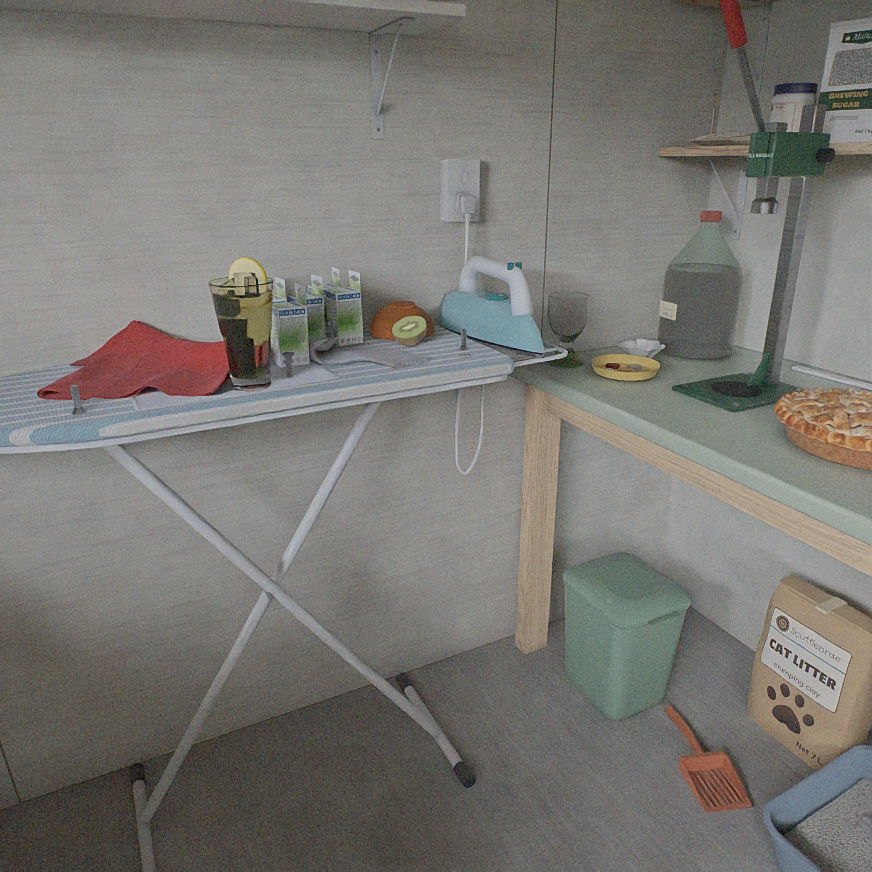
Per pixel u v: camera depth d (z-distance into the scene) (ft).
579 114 4.546
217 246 3.797
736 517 5.597
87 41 3.224
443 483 5.038
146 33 3.320
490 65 4.160
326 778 4.532
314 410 3.122
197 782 4.504
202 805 4.338
